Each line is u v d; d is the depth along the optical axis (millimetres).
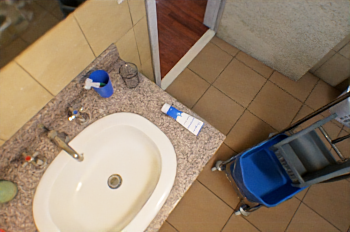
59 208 819
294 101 1855
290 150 1307
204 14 2119
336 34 1391
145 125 863
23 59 621
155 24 1048
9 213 760
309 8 1361
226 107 1818
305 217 1568
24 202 772
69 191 884
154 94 918
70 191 887
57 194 820
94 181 925
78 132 857
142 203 879
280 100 1854
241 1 1595
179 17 2098
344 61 1674
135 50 1072
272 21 1578
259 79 1911
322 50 1532
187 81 1884
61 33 669
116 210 891
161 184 794
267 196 1438
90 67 853
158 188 790
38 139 844
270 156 1579
